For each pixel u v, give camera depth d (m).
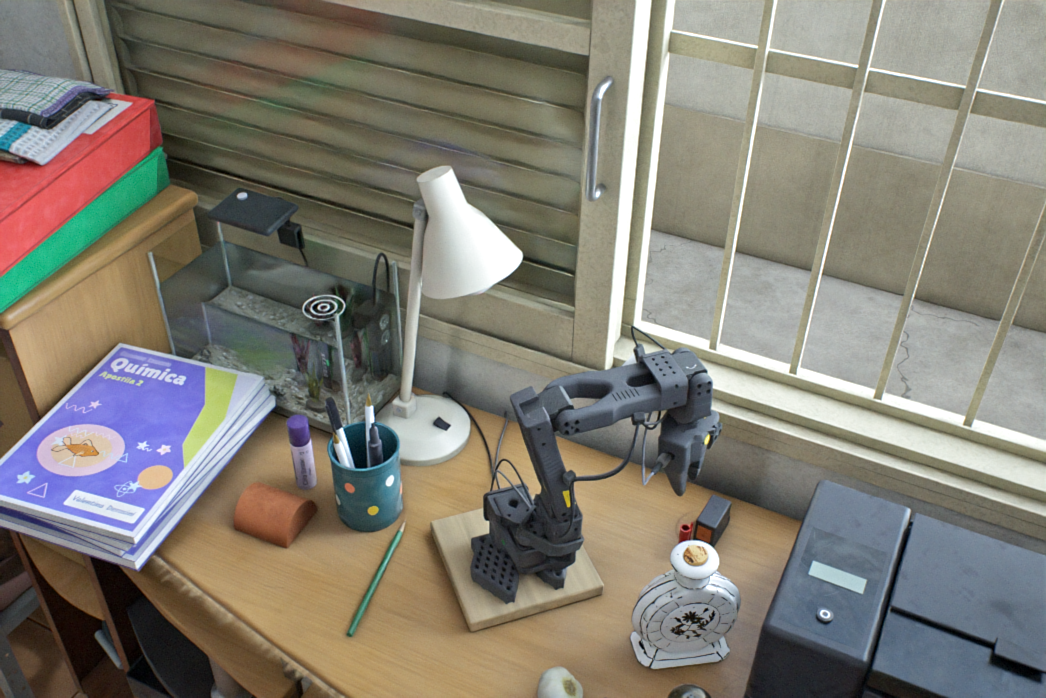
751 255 3.189
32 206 1.127
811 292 1.186
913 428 1.199
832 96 2.809
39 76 1.260
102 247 1.251
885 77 1.025
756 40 2.818
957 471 1.137
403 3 1.093
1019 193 2.716
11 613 1.795
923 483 1.120
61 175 1.163
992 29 0.948
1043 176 2.677
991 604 0.939
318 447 1.287
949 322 2.932
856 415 1.215
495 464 1.263
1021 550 0.990
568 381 0.984
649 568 1.145
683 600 0.994
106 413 1.222
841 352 2.816
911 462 1.154
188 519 1.191
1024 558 0.983
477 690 1.021
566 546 1.056
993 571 0.969
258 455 1.275
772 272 3.117
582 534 1.078
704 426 1.039
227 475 1.247
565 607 1.102
